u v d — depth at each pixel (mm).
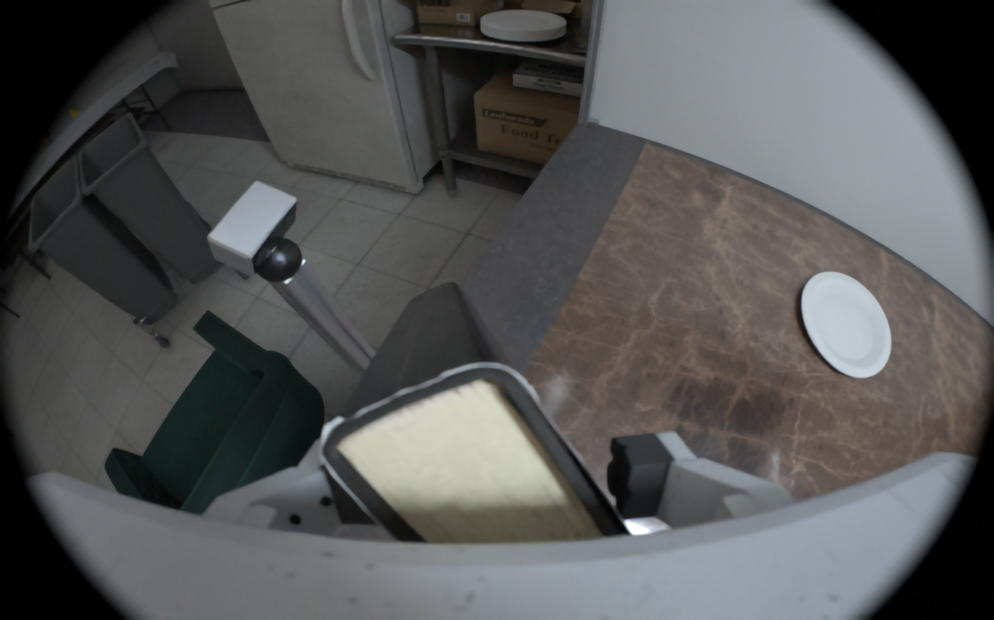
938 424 516
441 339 100
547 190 751
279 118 1565
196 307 1629
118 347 1545
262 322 1588
